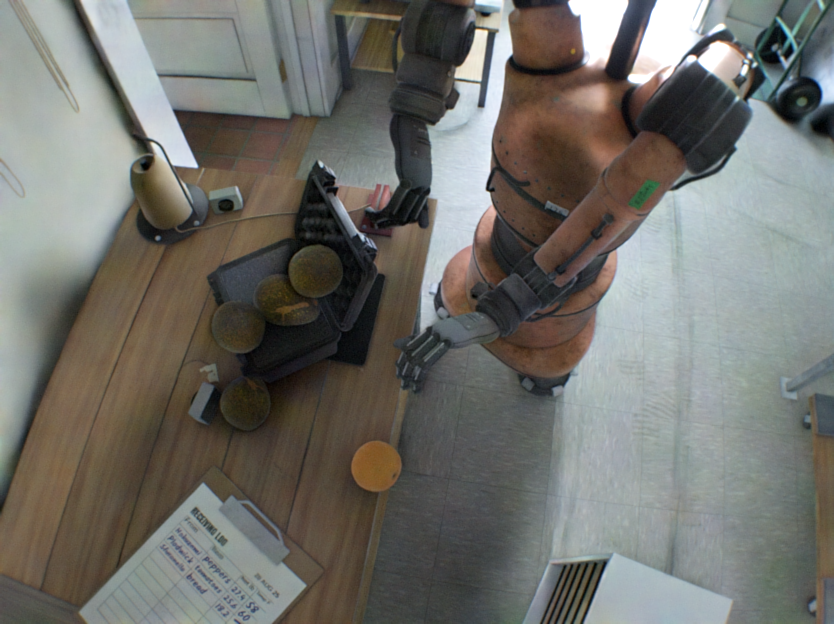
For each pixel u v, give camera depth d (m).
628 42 0.823
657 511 1.553
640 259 1.972
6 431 0.761
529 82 0.894
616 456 1.635
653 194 0.523
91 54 0.809
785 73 2.258
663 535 1.518
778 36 2.409
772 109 2.428
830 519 1.400
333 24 2.126
